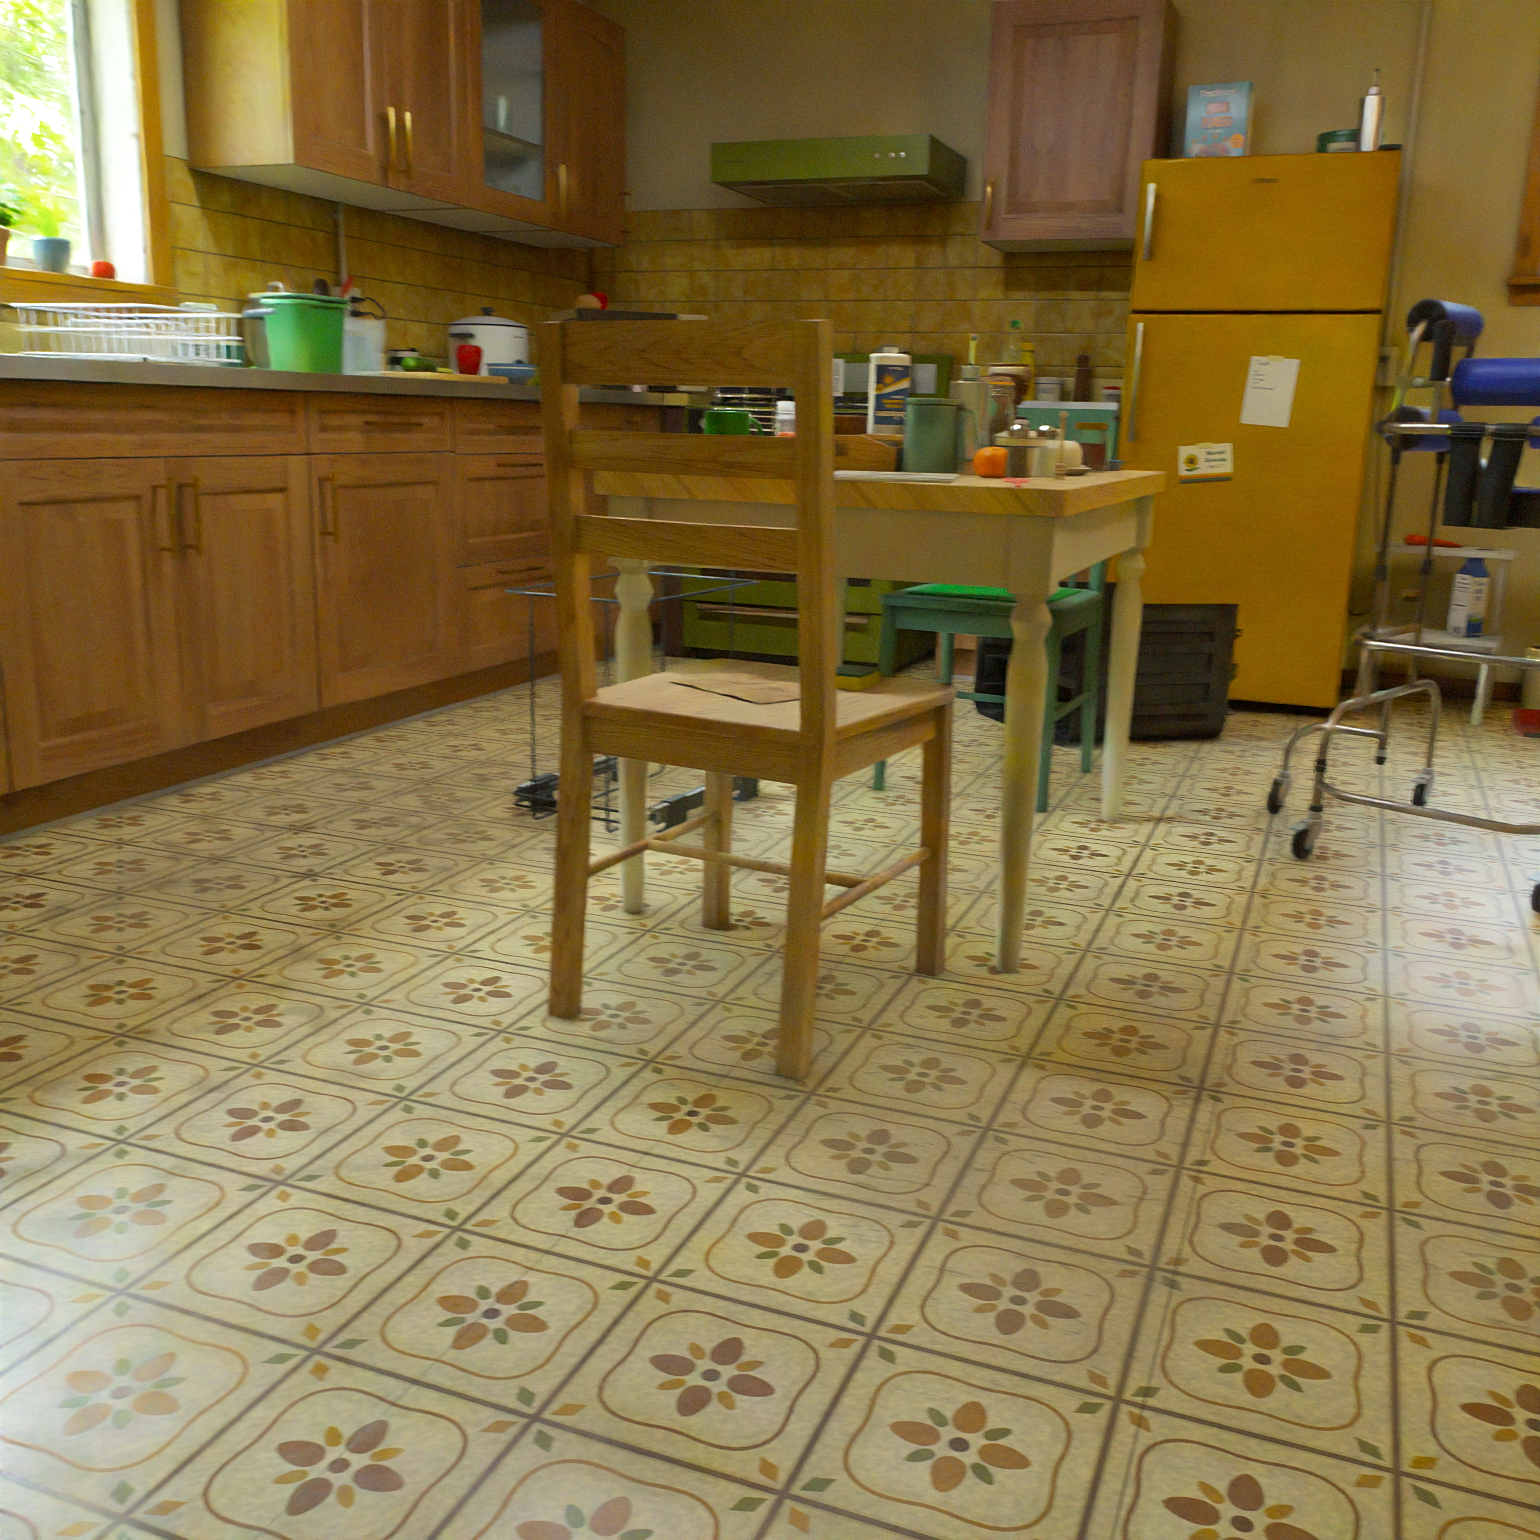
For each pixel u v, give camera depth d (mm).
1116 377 5075
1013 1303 1442
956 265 5197
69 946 2316
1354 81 4626
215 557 3211
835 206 5313
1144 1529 1151
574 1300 1428
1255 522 4355
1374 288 4112
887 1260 1510
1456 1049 2069
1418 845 3095
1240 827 3198
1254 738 4130
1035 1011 2163
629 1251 1514
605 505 4833
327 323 3533
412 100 4064
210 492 3178
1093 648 3562
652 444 1837
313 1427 1240
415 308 4721
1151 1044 2058
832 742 1868
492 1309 1410
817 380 1707
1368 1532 1154
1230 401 4312
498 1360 1334
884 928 2500
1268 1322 1423
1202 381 4329
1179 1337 1395
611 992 2191
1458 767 3837
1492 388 2700
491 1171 1666
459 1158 1693
